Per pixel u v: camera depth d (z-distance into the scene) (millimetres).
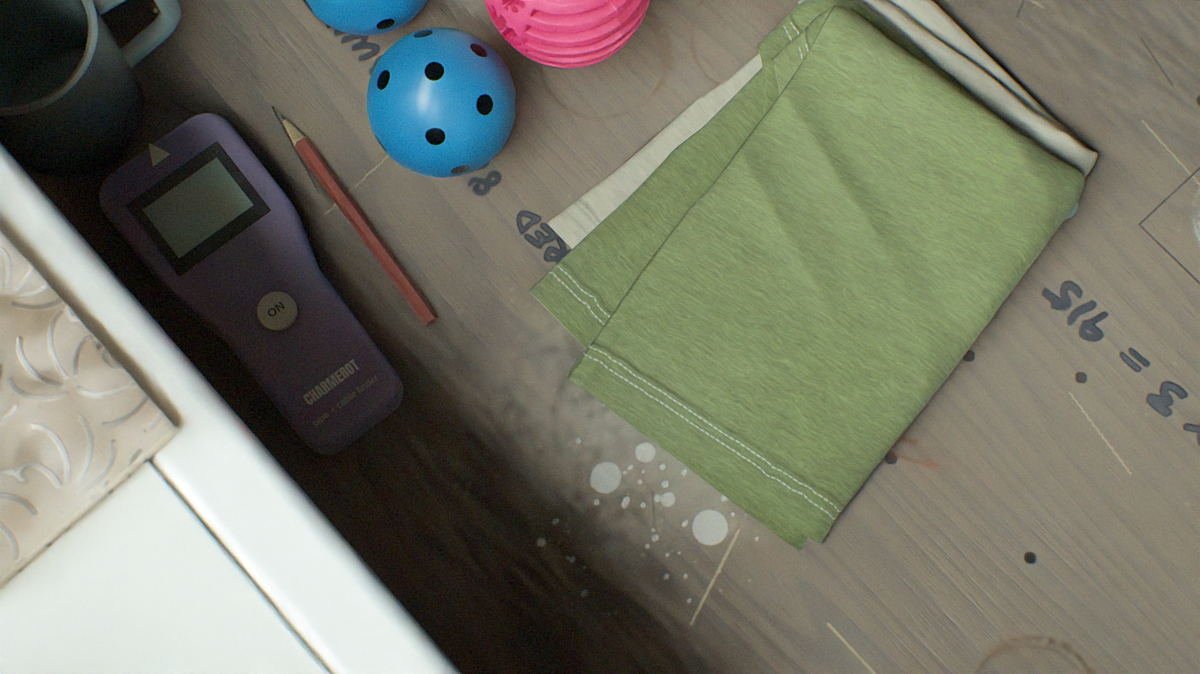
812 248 772
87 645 556
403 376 786
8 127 737
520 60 826
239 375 786
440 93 749
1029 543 767
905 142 783
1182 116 820
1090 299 796
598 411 782
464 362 788
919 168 781
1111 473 776
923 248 772
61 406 566
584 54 766
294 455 776
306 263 772
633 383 773
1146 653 755
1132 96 822
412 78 751
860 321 764
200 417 575
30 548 553
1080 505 772
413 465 775
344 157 813
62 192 808
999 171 774
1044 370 788
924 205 777
